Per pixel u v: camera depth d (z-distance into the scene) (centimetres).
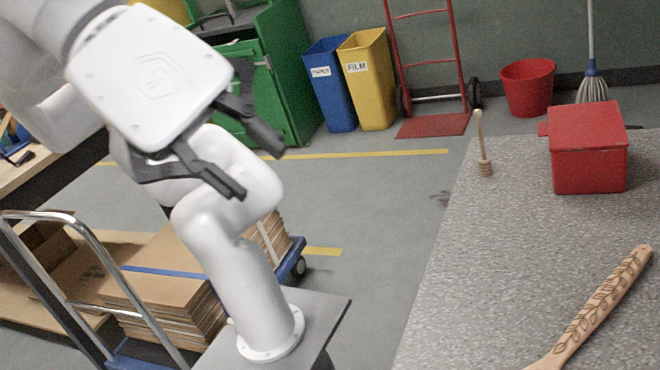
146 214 296.1
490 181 71.8
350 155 286.7
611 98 257.7
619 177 60.4
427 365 48.7
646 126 227.3
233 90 307.0
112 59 37.2
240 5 326.8
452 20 259.3
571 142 61.0
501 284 54.8
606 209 60.0
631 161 66.4
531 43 271.4
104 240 236.8
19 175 153.7
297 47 310.8
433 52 296.4
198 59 38.9
